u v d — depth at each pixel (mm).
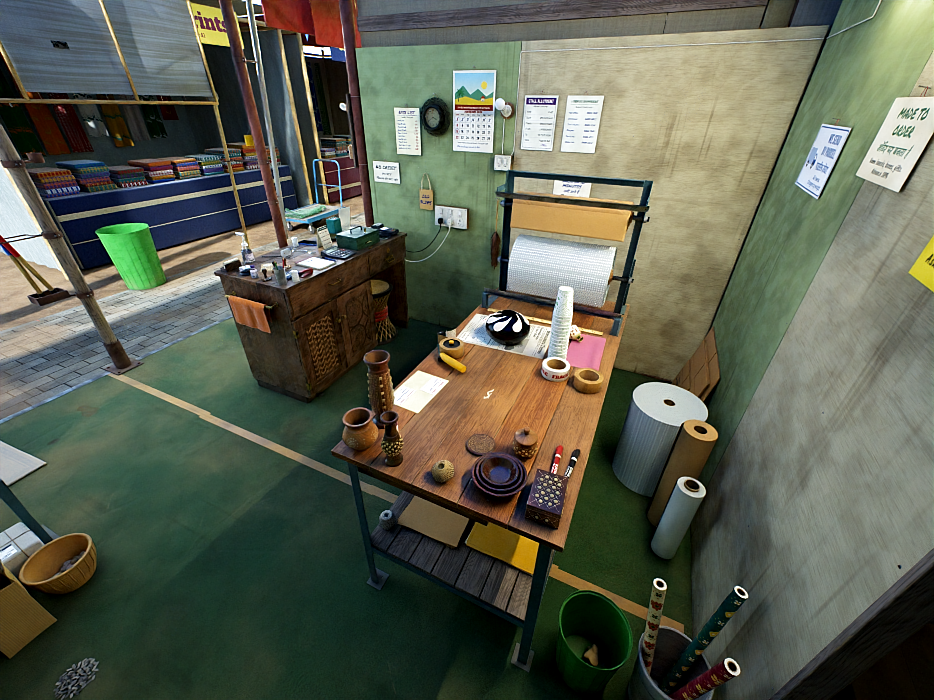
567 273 1959
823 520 917
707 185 2299
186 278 4517
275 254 2675
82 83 2547
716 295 2551
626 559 1800
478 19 2428
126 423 2511
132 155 6816
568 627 1502
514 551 1506
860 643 736
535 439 1220
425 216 3179
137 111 6680
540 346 1824
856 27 1531
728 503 1524
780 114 2034
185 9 2946
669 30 2107
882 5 1354
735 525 1405
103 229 4071
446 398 1497
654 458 1955
